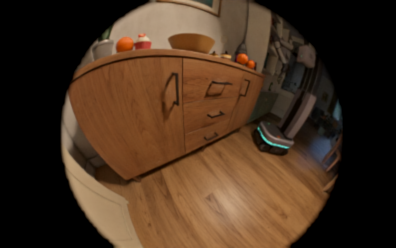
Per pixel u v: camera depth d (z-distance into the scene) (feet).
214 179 2.259
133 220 1.206
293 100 2.422
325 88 5.918
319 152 3.315
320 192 1.422
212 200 1.836
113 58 0.480
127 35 0.882
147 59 0.715
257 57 2.414
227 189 2.060
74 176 0.350
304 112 1.945
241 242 1.071
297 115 2.216
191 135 1.899
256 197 1.876
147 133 1.243
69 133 0.862
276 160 2.869
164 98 1.110
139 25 0.864
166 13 0.927
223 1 0.983
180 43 1.032
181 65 0.972
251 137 3.867
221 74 1.409
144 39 0.612
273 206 1.627
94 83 0.483
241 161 2.785
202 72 1.196
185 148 2.039
